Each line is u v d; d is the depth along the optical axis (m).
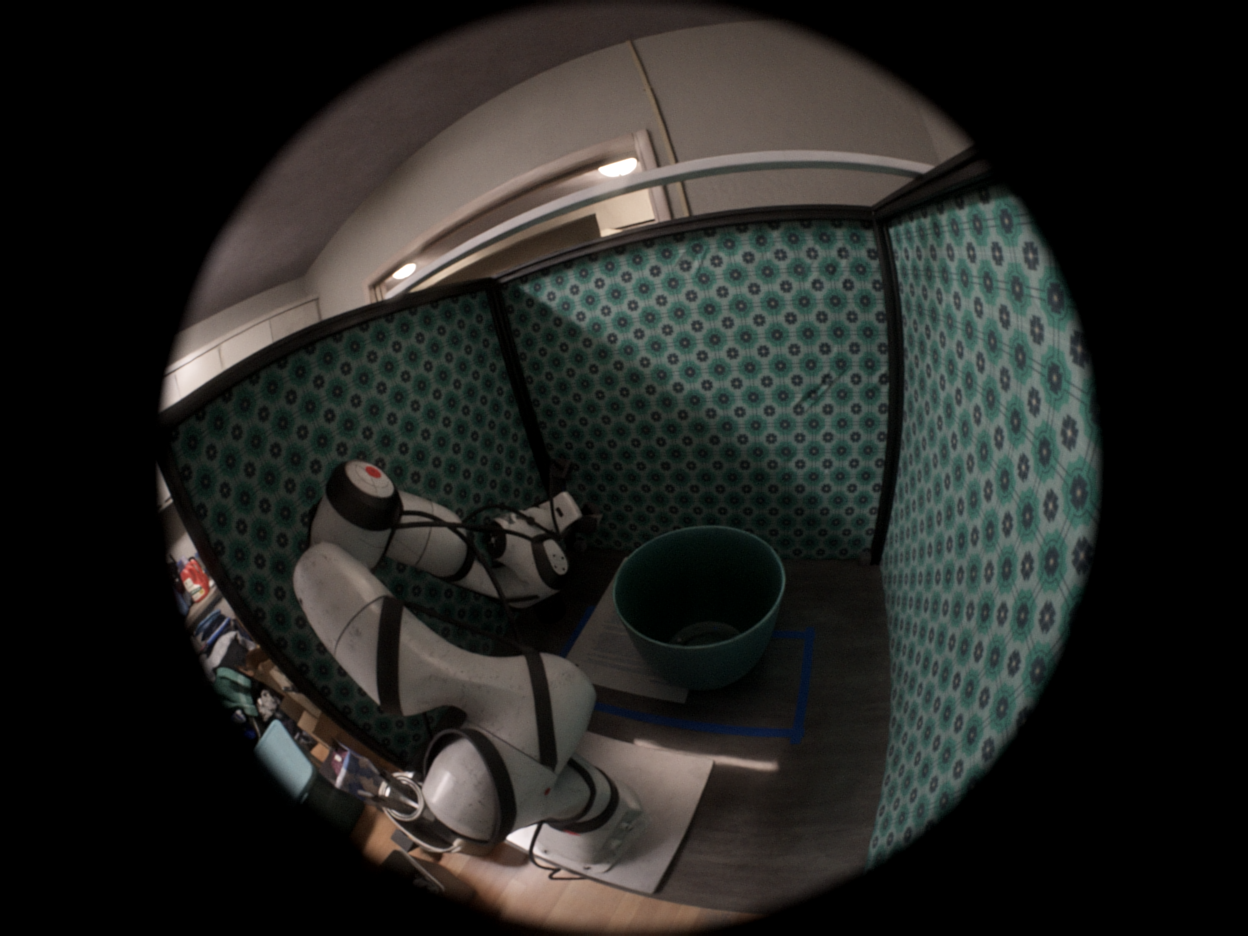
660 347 0.781
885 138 0.621
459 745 0.241
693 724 0.574
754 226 0.585
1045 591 0.119
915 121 0.494
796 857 0.246
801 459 0.781
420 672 0.256
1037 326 0.126
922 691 0.336
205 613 0.811
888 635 0.601
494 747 0.240
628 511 1.034
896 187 0.729
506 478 0.925
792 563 0.898
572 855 0.292
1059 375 0.109
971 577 0.282
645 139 0.961
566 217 2.725
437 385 0.719
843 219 0.498
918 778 0.209
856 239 0.515
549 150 1.084
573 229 3.334
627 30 0.583
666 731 0.571
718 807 0.397
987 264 0.180
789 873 0.218
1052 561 0.118
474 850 0.594
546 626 0.886
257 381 0.334
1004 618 0.180
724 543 0.741
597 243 0.689
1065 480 0.111
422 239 1.454
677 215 1.106
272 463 0.375
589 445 0.974
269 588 0.341
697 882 0.251
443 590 0.716
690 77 0.750
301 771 0.530
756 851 0.286
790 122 0.755
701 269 0.668
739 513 0.907
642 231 0.645
